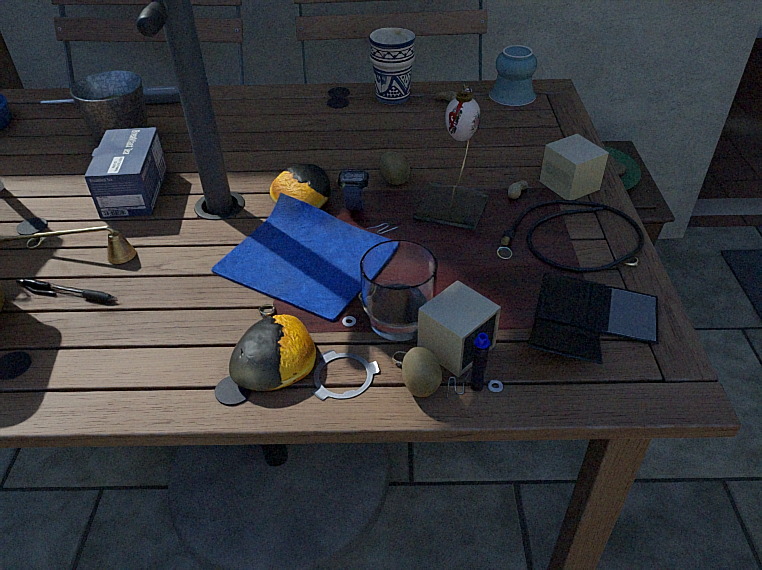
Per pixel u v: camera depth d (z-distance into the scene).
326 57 1.663
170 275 0.849
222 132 1.124
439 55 1.661
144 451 1.511
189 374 0.722
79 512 1.401
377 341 0.755
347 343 0.756
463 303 0.707
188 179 1.013
